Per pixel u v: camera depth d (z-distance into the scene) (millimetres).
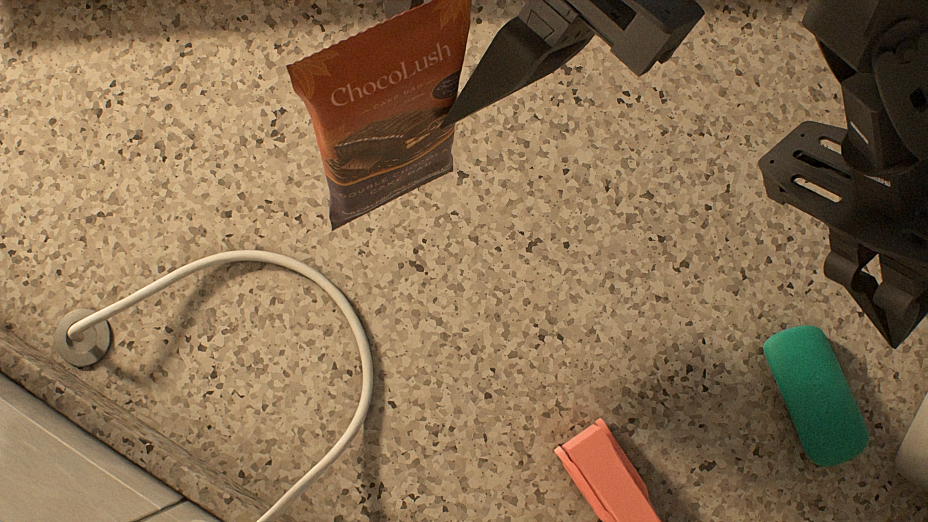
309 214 606
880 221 436
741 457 602
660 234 616
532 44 357
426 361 599
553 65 396
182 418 587
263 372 593
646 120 625
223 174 606
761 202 623
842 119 633
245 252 594
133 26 615
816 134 491
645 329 608
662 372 606
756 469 601
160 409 587
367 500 587
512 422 597
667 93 628
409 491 589
